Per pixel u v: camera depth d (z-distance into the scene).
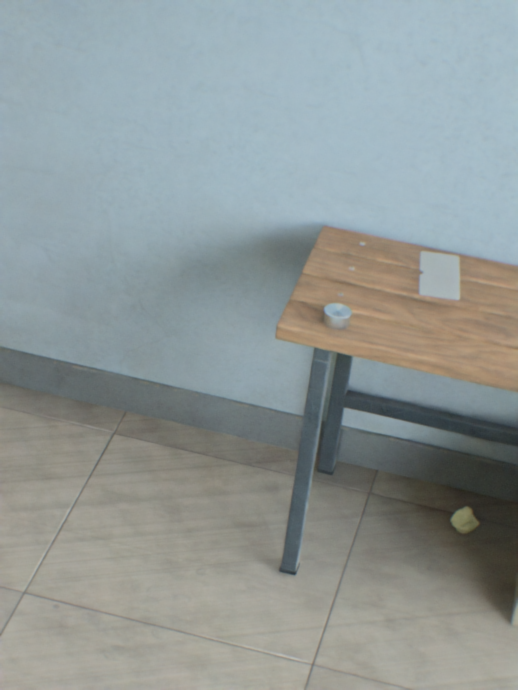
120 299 3.002
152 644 2.634
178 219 2.888
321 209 2.813
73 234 2.955
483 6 2.570
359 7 2.617
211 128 2.784
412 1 2.592
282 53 2.686
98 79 2.787
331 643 2.675
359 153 2.744
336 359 2.893
